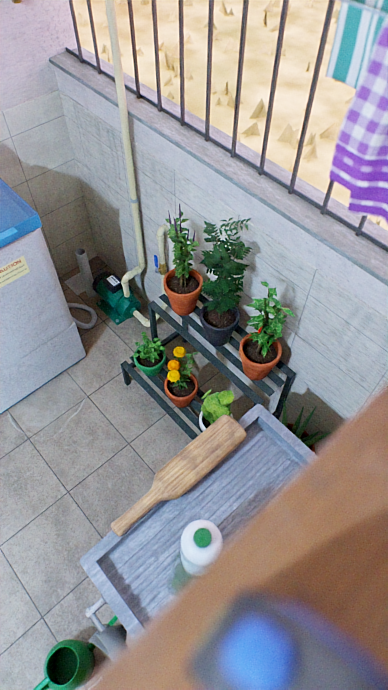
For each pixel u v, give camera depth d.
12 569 1.632
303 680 0.118
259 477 1.221
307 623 0.128
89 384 2.065
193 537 0.886
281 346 1.607
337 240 1.147
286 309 1.315
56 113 1.845
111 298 2.163
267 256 1.379
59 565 1.641
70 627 1.533
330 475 0.216
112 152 1.744
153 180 1.632
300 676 0.119
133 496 1.782
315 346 1.453
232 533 1.137
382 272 1.085
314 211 1.209
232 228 1.316
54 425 1.950
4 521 1.725
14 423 1.953
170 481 1.140
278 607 0.134
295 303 1.405
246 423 1.269
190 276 1.710
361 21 0.688
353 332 1.278
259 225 1.335
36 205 2.054
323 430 1.716
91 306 2.324
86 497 1.778
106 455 1.876
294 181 1.217
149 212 1.789
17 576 1.619
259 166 1.278
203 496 1.188
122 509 1.754
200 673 0.135
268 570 0.193
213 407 1.553
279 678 0.117
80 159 1.995
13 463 1.853
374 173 0.641
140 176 1.685
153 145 1.518
